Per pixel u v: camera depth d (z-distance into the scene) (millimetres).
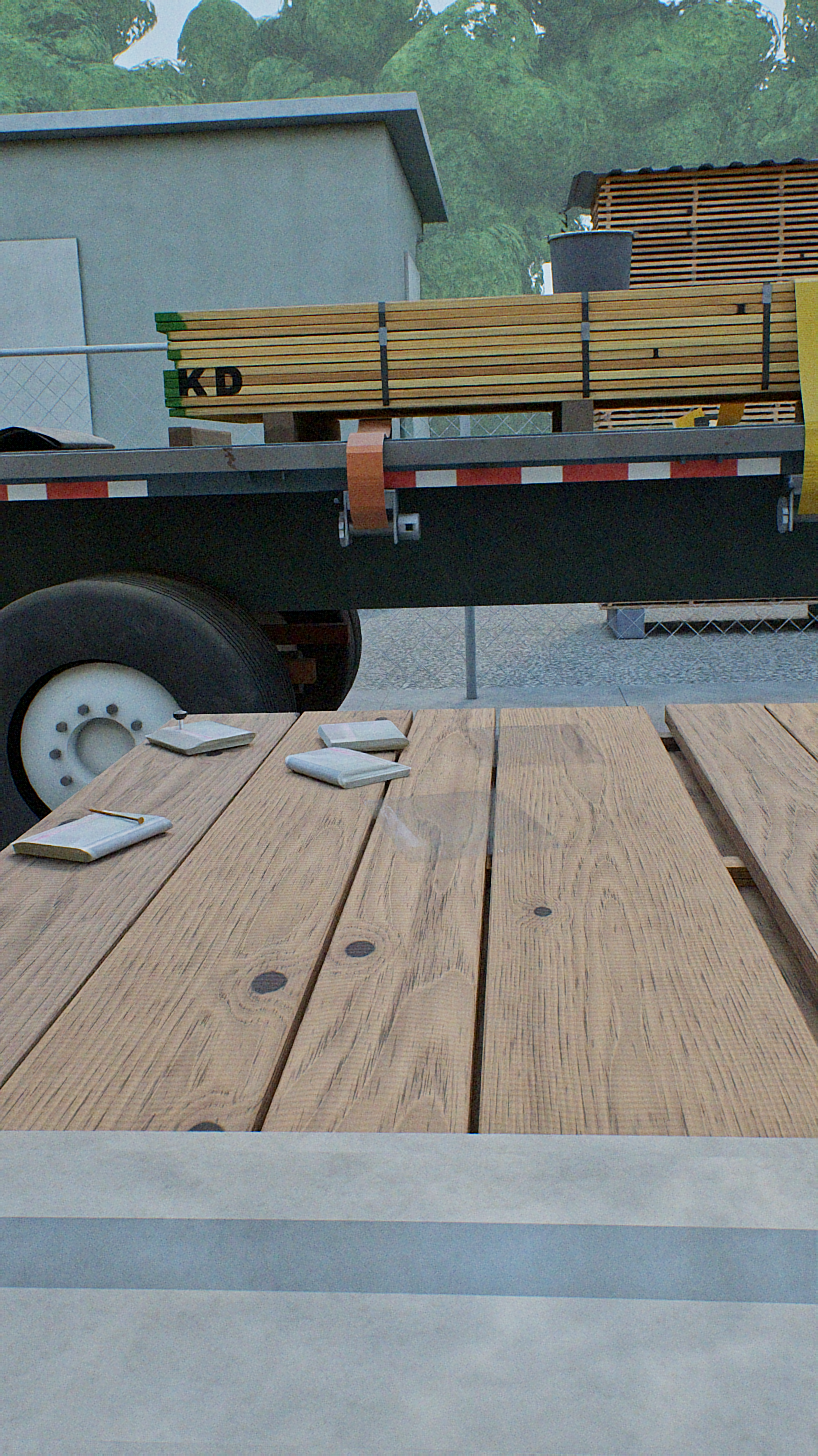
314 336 3861
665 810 1362
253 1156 671
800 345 3680
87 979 985
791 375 3773
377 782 1521
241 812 1413
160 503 4535
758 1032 844
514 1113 752
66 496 3879
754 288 3751
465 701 7461
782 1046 823
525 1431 507
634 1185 633
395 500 3784
